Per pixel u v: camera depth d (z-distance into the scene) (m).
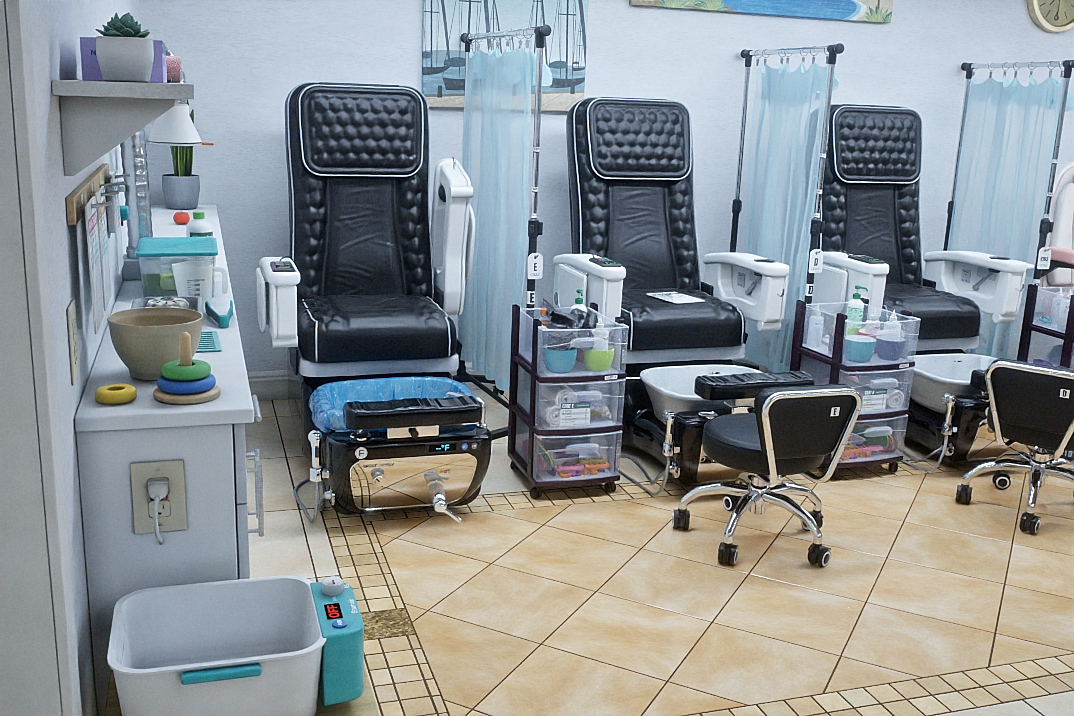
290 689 1.537
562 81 4.828
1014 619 2.993
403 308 3.982
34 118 1.251
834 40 5.229
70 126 1.617
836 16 5.160
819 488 3.963
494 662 2.668
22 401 1.271
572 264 4.273
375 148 4.137
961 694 2.600
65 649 1.360
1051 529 3.652
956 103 5.531
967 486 3.822
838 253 4.608
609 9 4.849
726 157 5.207
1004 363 3.527
